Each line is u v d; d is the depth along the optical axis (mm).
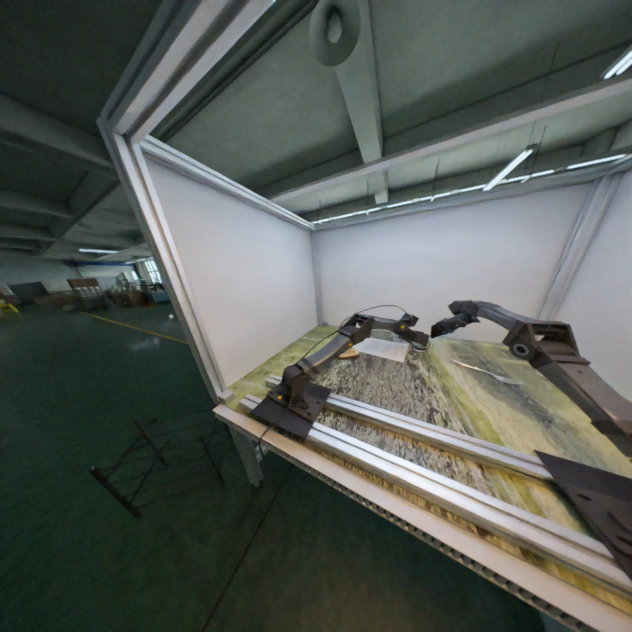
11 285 9916
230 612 483
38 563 585
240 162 3368
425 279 926
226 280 585
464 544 248
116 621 478
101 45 1627
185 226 460
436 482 299
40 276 10699
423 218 838
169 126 2118
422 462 354
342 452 358
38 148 2143
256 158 3277
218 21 188
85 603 507
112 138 314
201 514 687
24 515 710
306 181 3782
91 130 2514
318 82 2030
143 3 1394
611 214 564
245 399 529
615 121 2816
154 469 861
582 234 619
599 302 574
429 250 872
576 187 611
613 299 538
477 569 240
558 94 2075
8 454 976
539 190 649
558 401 492
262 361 788
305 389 547
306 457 376
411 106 2385
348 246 1050
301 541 605
